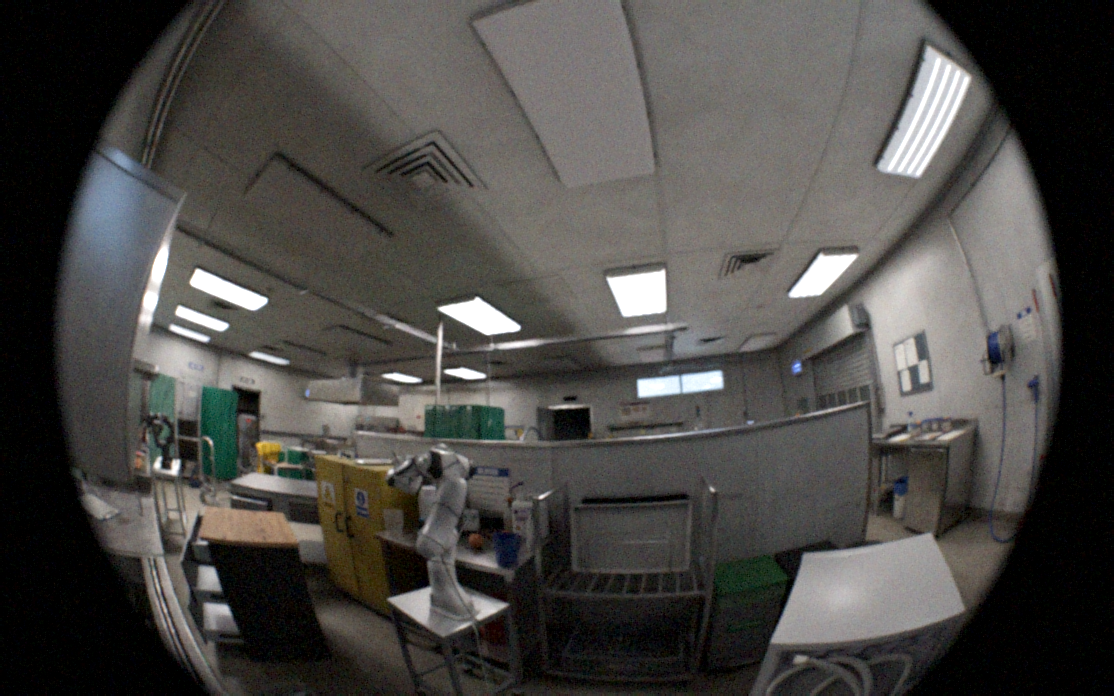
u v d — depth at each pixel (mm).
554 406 8368
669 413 7447
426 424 3300
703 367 7456
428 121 1324
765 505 1404
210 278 2139
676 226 2377
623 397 7895
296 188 1444
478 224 2311
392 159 1536
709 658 899
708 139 1470
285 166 1271
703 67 1003
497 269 3035
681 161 1678
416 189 1814
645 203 2114
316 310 3650
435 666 887
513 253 2765
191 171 899
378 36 753
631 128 1371
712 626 996
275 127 1005
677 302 3985
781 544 1289
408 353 6151
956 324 1238
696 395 7347
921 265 1696
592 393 8159
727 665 842
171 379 2315
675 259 2905
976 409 889
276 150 1164
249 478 1801
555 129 1389
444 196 1934
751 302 3979
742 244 2571
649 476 1672
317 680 525
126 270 136
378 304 3654
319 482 1828
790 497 1362
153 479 864
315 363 7070
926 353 1742
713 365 7013
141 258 167
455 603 906
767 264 2899
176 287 2149
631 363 7825
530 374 8764
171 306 2588
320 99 972
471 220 2253
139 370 180
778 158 1497
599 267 3070
